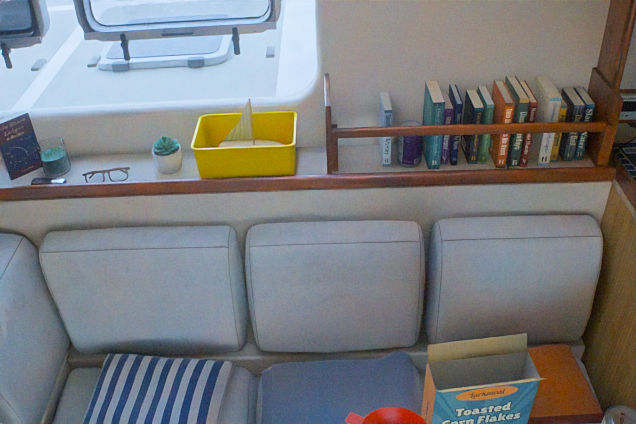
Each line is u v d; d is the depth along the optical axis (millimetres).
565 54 1745
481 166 1805
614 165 1775
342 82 1809
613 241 1750
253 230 1776
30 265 1800
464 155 1855
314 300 1790
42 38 1740
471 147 1784
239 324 1854
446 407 1153
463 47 1740
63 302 1811
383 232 1743
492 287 1759
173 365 1778
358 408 1743
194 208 1808
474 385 1226
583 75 1782
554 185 1749
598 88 1732
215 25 1689
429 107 1737
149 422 1609
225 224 1841
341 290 1774
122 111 1876
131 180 1829
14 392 1601
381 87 1817
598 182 1740
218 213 1817
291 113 1854
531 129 1685
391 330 1846
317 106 1855
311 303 1795
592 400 1635
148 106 1881
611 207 1756
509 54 1749
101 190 1772
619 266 1715
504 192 1765
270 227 1776
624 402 1689
